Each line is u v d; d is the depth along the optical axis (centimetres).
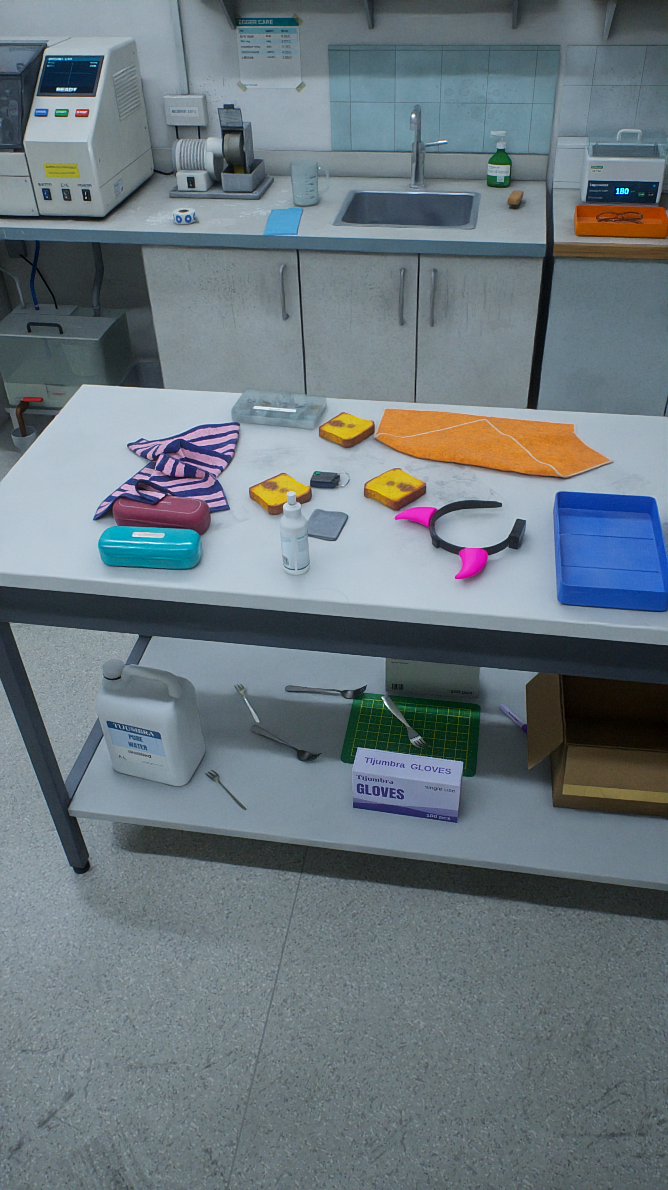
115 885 205.7
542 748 185.3
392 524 155.2
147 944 194.4
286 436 179.3
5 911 201.2
